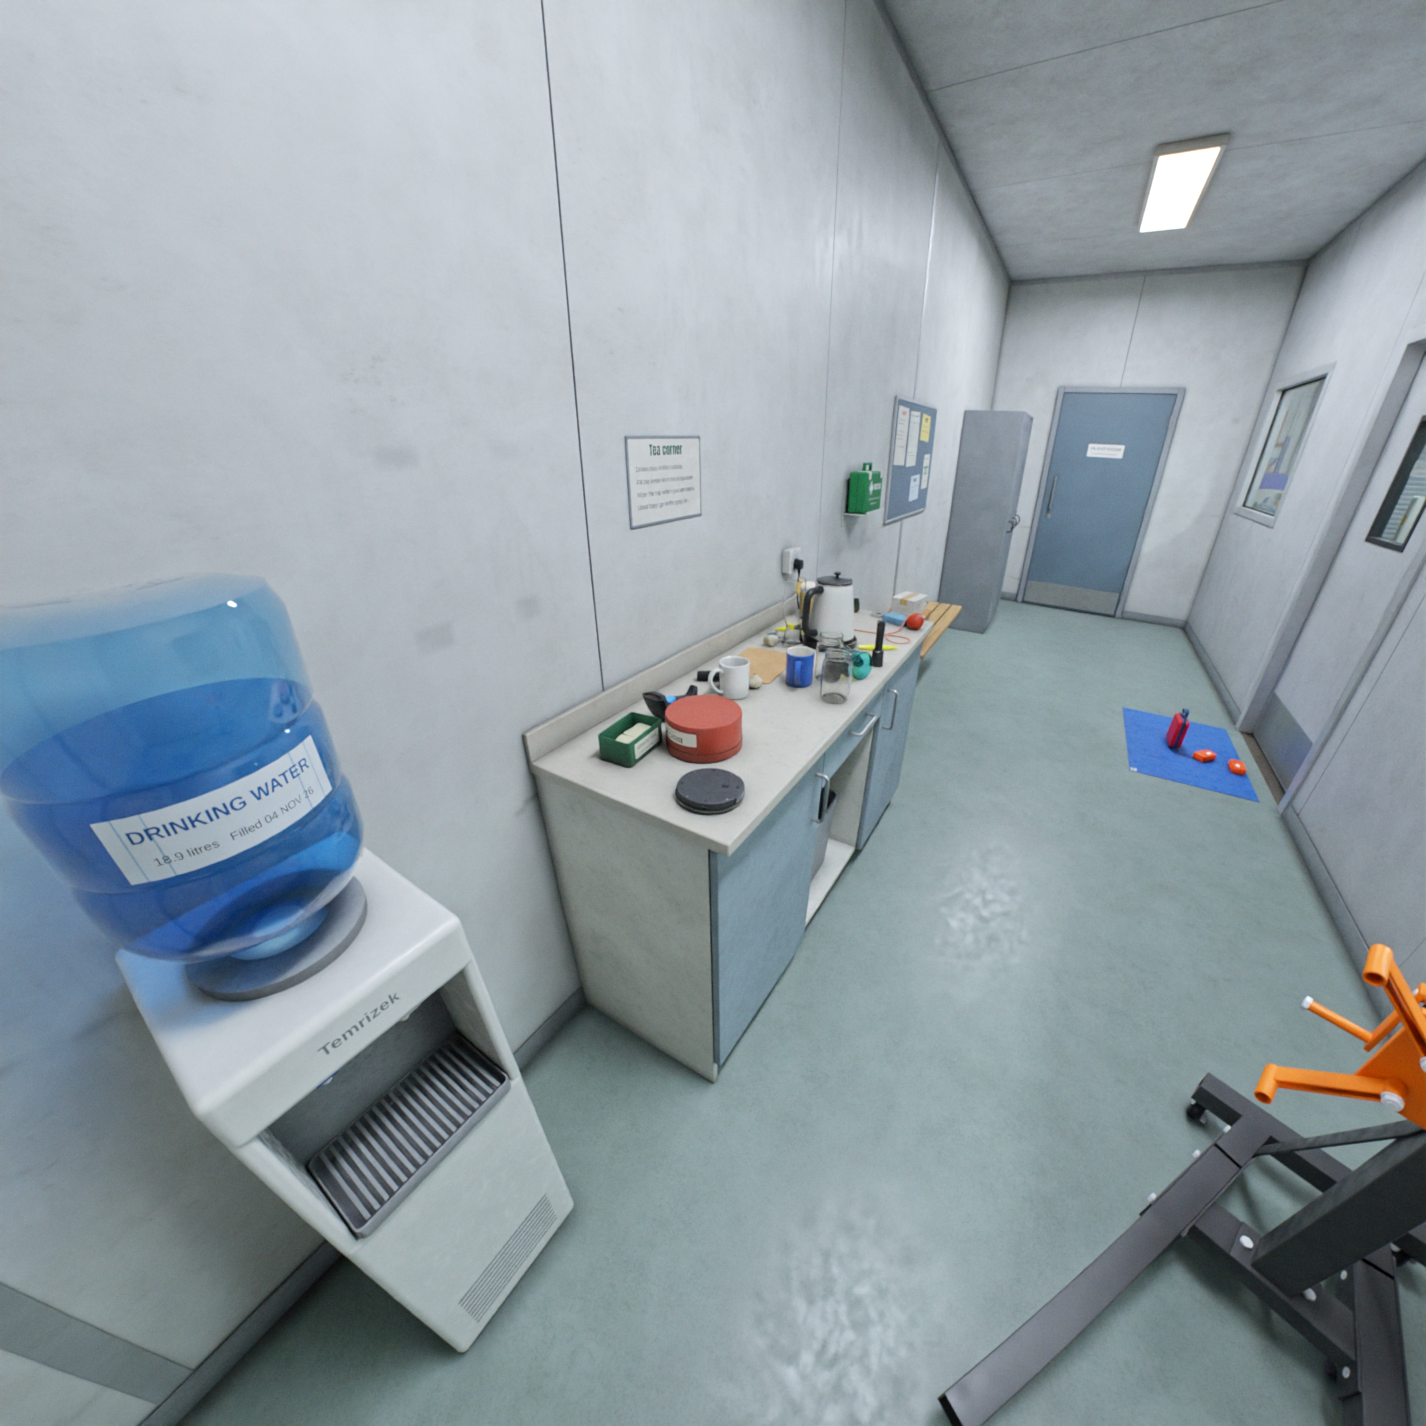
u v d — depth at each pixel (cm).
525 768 119.8
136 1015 66.4
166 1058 49.1
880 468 269.1
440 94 69.5
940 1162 119.9
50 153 44.0
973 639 456.2
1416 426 207.9
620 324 109.4
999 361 489.5
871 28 160.7
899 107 192.0
